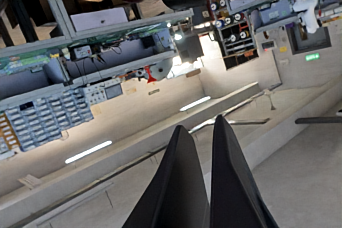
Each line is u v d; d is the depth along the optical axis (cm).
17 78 259.9
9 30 433.0
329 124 526.6
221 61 1028.9
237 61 845.3
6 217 508.0
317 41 787.7
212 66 1068.5
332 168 379.6
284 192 359.8
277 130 490.5
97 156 815.8
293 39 822.0
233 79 1022.1
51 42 203.7
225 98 859.0
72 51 253.7
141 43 339.8
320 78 802.1
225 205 9.2
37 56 226.0
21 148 253.6
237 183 9.5
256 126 643.0
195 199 12.8
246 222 8.4
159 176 11.7
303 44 817.8
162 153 661.4
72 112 290.8
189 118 769.8
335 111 582.3
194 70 1069.1
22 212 523.4
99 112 885.3
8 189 732.2
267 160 461.3
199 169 13.7
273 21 478.2
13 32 451.7
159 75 707.8
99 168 614.1
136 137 895.9
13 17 304.5
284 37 827.6
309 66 810.9
